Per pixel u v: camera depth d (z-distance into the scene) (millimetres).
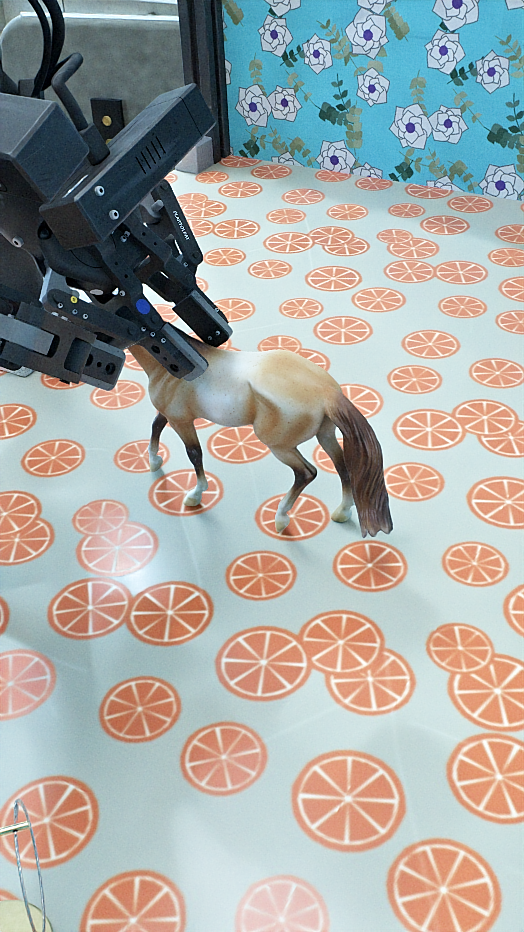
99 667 549
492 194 1102
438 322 865
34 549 633
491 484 672
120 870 447
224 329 590
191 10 1127
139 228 561
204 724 514
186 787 482
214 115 1188
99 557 625
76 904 435
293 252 997
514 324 857
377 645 555
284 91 1160
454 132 1083
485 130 1065
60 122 354
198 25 1124
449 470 687
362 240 1016
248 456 709
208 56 1142
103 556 625
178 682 538
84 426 749
